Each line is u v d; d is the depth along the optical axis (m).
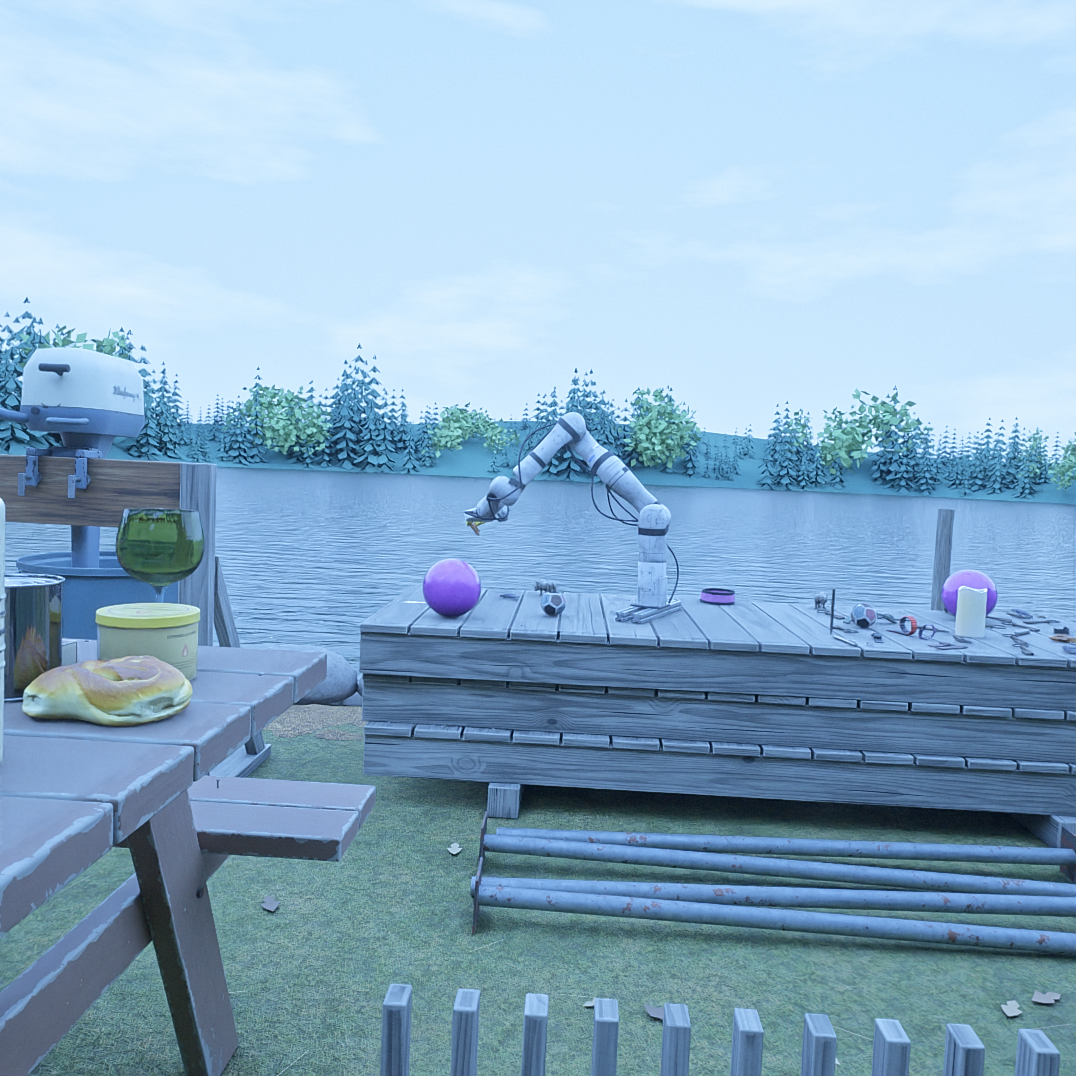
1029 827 2.754
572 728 2.711
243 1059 1.550
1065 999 1.845
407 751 2.705
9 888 0.569
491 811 2.668
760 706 2.674
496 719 2.723
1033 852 2.402
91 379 2.550
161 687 0.890
